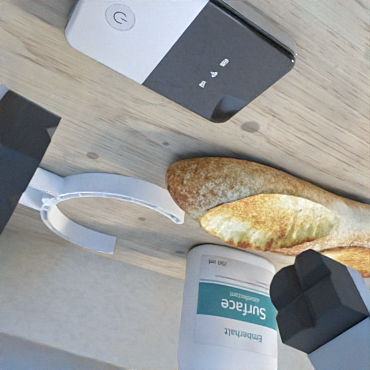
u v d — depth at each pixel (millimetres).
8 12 189
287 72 185
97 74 219
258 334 377
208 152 271
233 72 188
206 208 260
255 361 363
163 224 382
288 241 275
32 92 237
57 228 376
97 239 413
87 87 228
